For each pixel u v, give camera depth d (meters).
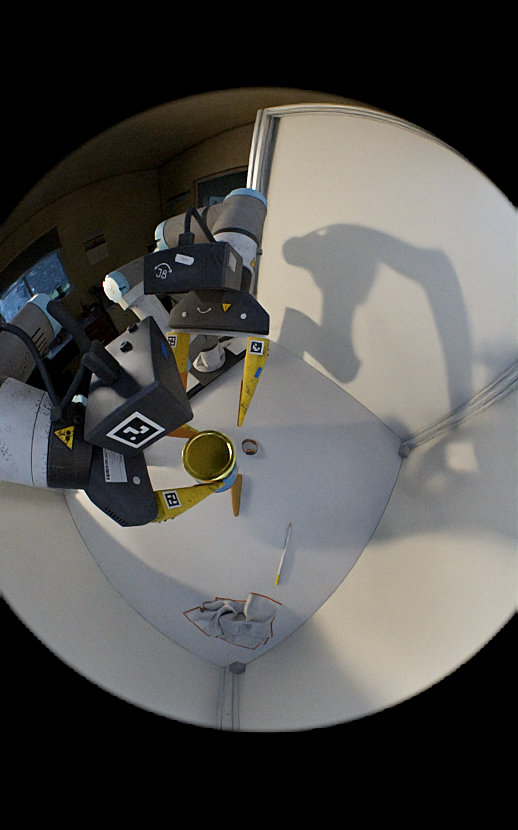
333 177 0.114
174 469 0.423
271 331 0.683
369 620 0.119
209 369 0.557
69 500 0.277
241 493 0.418
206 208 0.101
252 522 0.382
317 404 0.581
